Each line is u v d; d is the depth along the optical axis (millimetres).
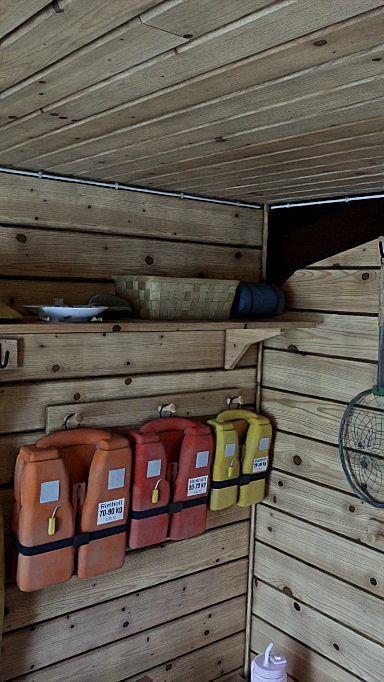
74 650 1898
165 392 2031
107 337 1881
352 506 1975
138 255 1926
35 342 1741
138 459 1848
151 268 1959
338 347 2005
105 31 758
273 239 2284
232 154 1424
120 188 1875
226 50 805
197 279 1779
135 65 890
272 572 2252
